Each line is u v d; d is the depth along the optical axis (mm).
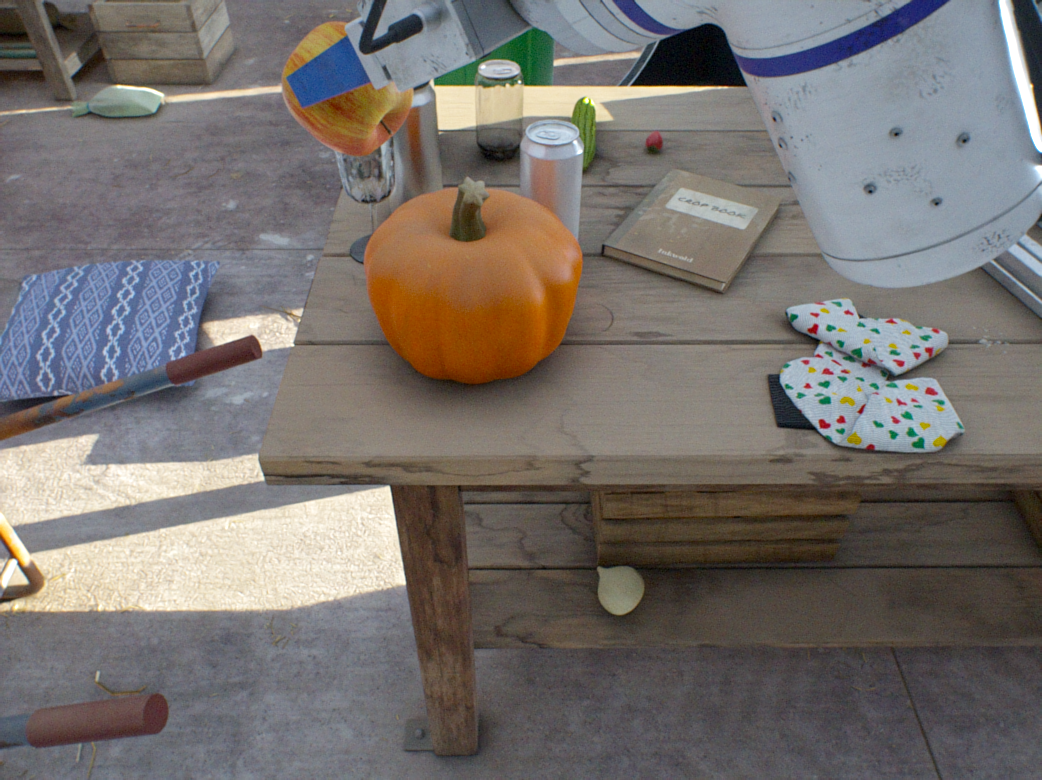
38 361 1798
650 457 722
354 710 1351
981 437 740
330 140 513
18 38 3183
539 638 1205
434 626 1024
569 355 820
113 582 1528
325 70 449
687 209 995
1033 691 1382
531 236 727
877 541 1336
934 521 1366
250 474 1724
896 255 352
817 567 1305
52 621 1468
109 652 1425
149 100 2968
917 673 1404
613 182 1074
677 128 1191
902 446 717
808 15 292
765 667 1411
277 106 3036
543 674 1399
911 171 322
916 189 326
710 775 1278
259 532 1614
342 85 445
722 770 1283
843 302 855
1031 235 986
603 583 1209
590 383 790
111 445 1782
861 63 297
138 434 1807
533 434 739
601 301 886
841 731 1330
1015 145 323
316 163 2717
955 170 320
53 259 2300
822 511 1213
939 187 324
